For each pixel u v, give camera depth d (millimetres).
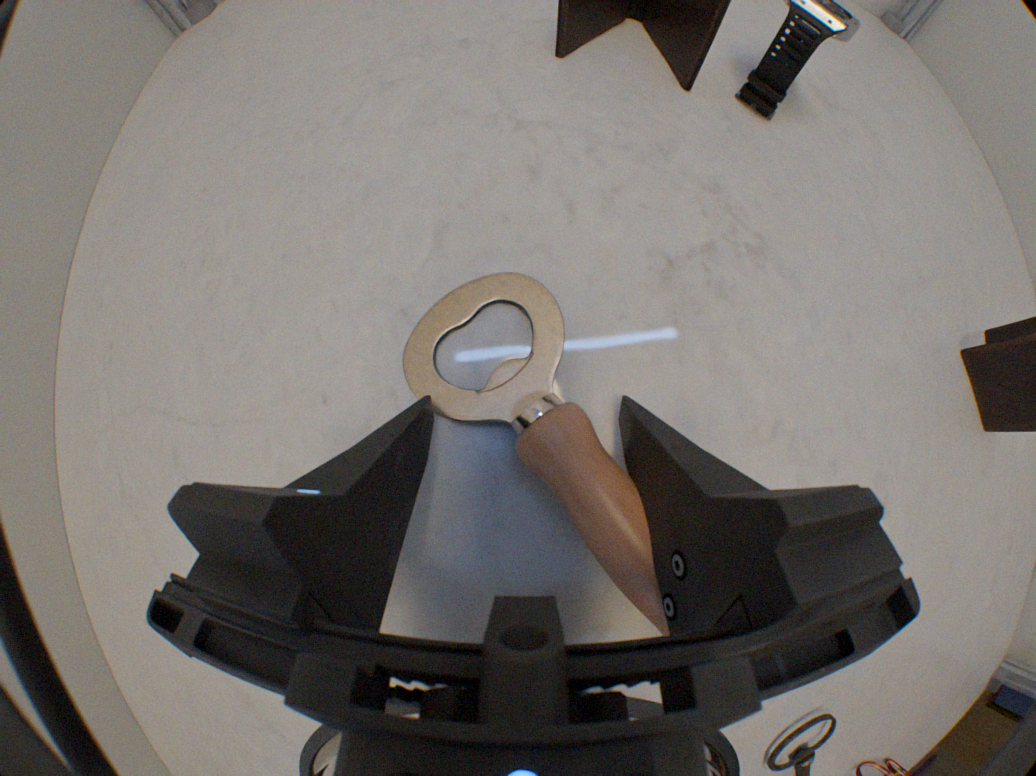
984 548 113
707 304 137
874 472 128
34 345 125
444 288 141
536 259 141
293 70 160
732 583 59
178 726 123
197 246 149
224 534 52
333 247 145
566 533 132
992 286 131
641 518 102
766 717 118
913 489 125
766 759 113
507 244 142
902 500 125
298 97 156
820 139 144
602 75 150
